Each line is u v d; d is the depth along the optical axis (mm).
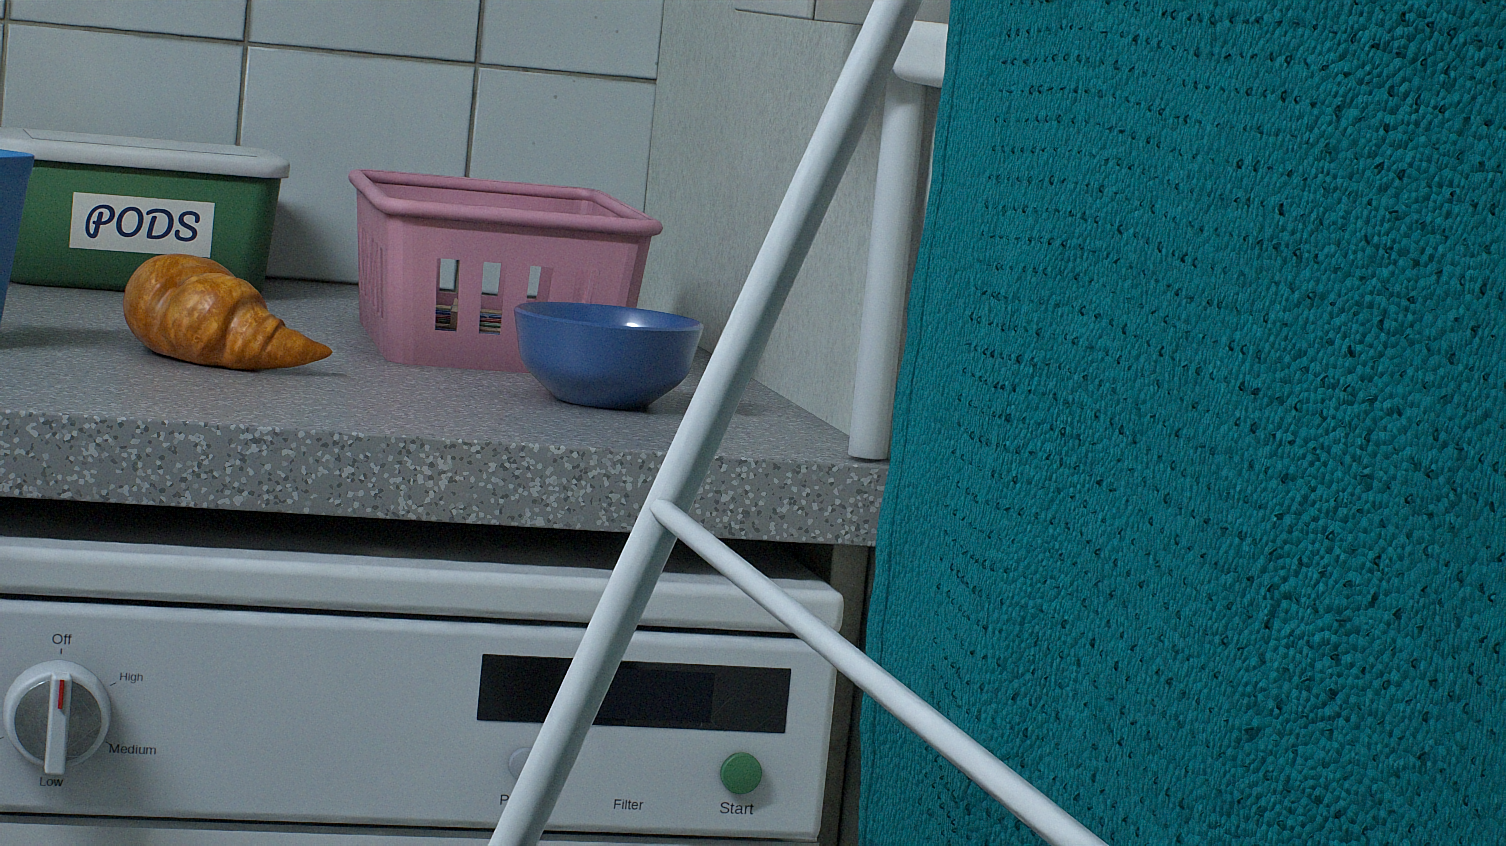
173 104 2108
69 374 1598
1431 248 635
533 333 1659
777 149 1852
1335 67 668
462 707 1514
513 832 973
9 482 1469
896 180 1554
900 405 931
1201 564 715
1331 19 671
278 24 2116
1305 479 671
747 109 1928
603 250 1775
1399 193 645
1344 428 659
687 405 1717
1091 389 789
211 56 2109
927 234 921
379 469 1508
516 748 1523
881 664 934
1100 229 791
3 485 1468
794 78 1826
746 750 1550
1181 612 724
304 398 1597
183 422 1484
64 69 2089
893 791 922
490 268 2173
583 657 973
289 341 1670
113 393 1549
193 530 1544
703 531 921
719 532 1551
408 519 1515
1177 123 748
